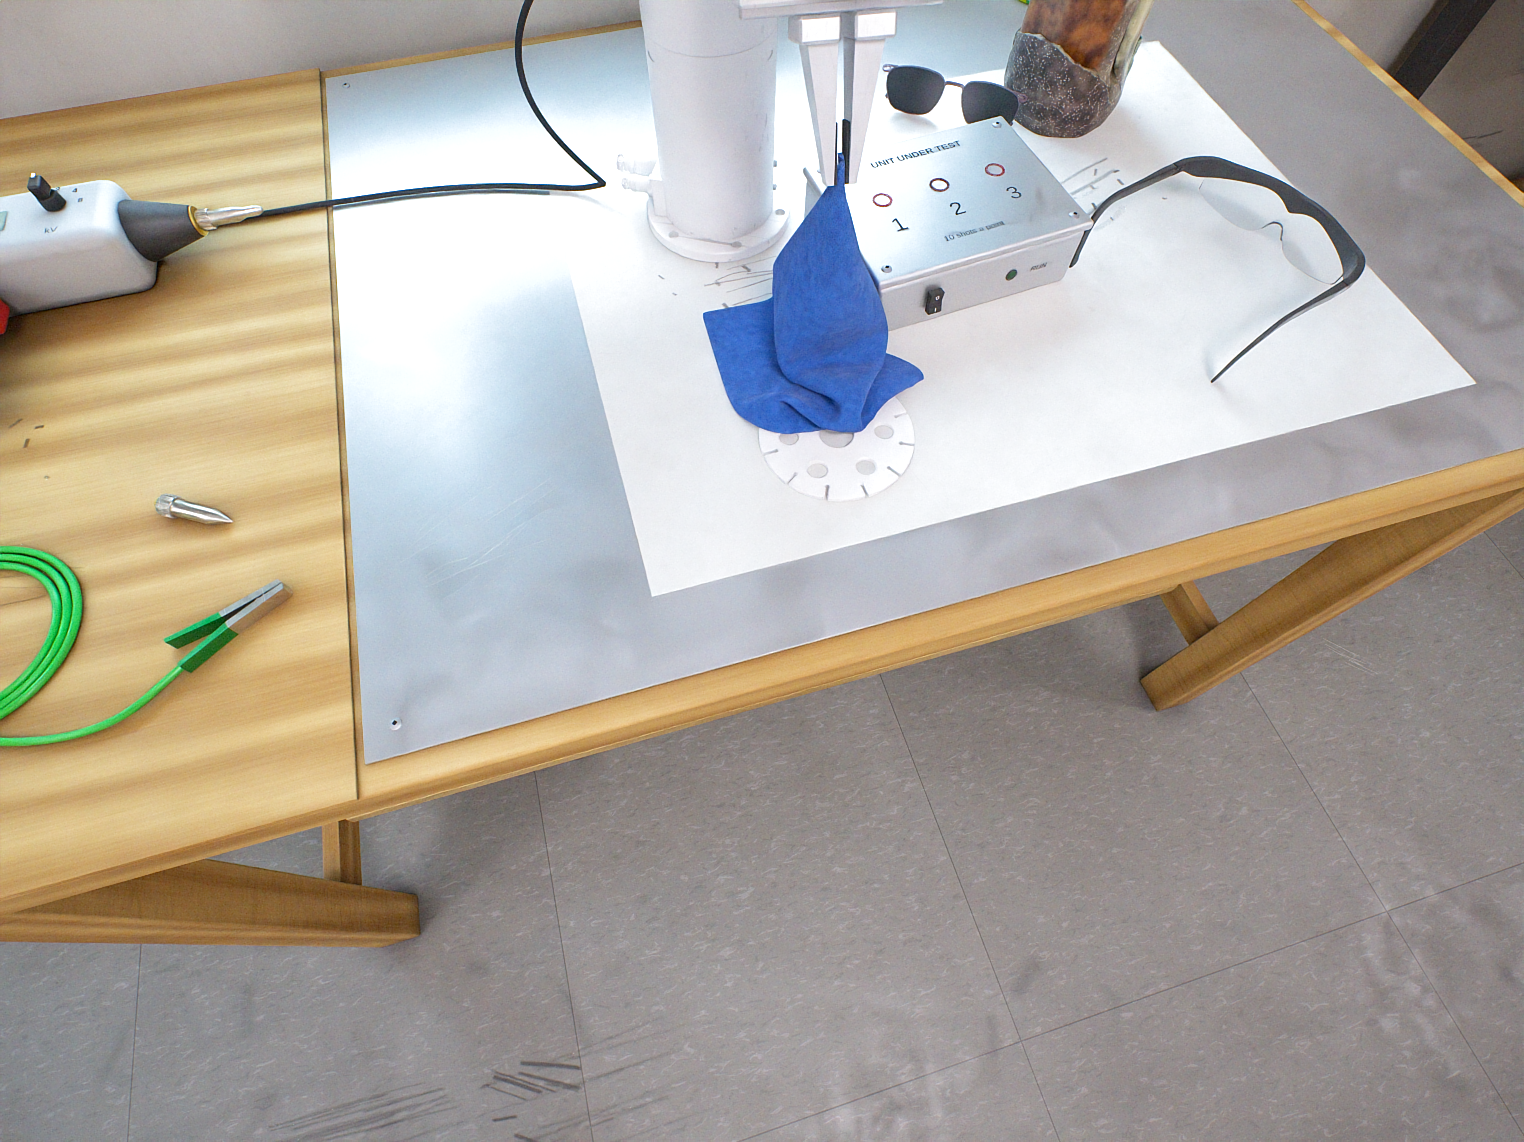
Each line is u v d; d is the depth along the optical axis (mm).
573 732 459
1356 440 553
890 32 389
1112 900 1148
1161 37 786
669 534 518
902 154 610
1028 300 616
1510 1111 1028
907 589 499
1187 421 560
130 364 588
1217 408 565
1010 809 1209
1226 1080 1044
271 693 467
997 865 1171
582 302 616
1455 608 1366
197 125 723
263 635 485
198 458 547
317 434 557
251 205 621
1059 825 1198
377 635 485
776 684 474
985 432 556
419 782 446
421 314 612
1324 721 1272
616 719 462
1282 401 568
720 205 604
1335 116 726
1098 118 696
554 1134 1019
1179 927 1131
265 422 562
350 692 467
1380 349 591
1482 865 1169
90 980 1103
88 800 438
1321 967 1107
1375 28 1171
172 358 590
